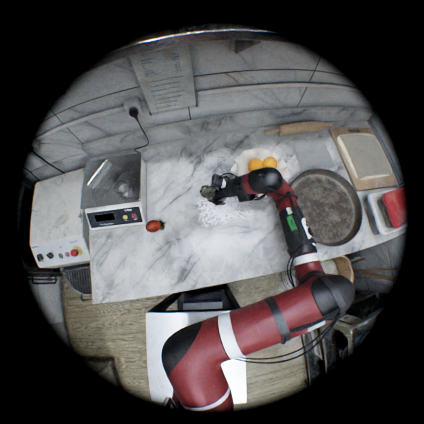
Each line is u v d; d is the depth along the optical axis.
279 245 0.768
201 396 0.320
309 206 0.815
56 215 0.851
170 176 0.866
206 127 0.877
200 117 0.855
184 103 0.730
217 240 0.778
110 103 0.665
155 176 0.867
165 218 0.808
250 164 0.808
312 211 0.808
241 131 0.936
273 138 0.922
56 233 0.824
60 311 1.456
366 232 0.777
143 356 1.400
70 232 0.825
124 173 0.757
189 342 0.367
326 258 0.749
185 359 0.347
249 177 0.610
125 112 0.729
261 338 0.341
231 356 0.349
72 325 1.458
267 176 0.566
